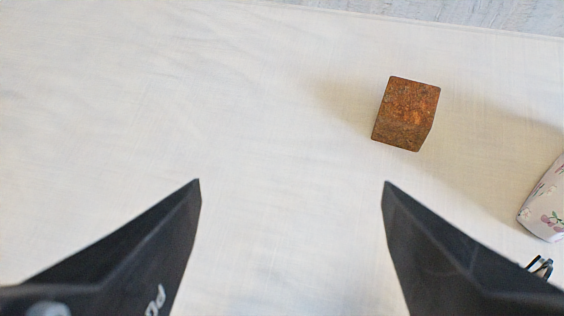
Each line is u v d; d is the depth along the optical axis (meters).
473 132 0.401
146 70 0.467
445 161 0.388
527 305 0.060
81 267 0.078
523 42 0.451
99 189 0.398
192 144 0.416
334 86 0.439
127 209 0.386
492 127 0.402
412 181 0.381
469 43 0.455
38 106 0.452
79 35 0.501
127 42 0.490
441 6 0.452
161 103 0.443
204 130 0.423
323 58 0.458
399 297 0.333
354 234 0.360
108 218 0.383
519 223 0.355
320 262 0.351
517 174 0.377
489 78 0.431
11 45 0.501
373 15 0.485
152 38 0.490
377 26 0.476
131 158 0.412
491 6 0.437
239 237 0.366
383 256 0.350
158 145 0.418
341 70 0.449
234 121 0.426
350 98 0.430
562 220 0.300
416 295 0.100
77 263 0.080
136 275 0.086
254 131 0.418
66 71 0.474
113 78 0.464
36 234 0.380
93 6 0.524
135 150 0.417
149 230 0.093
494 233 0.353
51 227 0.382
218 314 0.336
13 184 0.407
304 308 0.334
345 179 0.386
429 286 0.092
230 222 0.373
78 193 0.397
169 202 0.107
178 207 0.105
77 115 0.443
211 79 0.454
